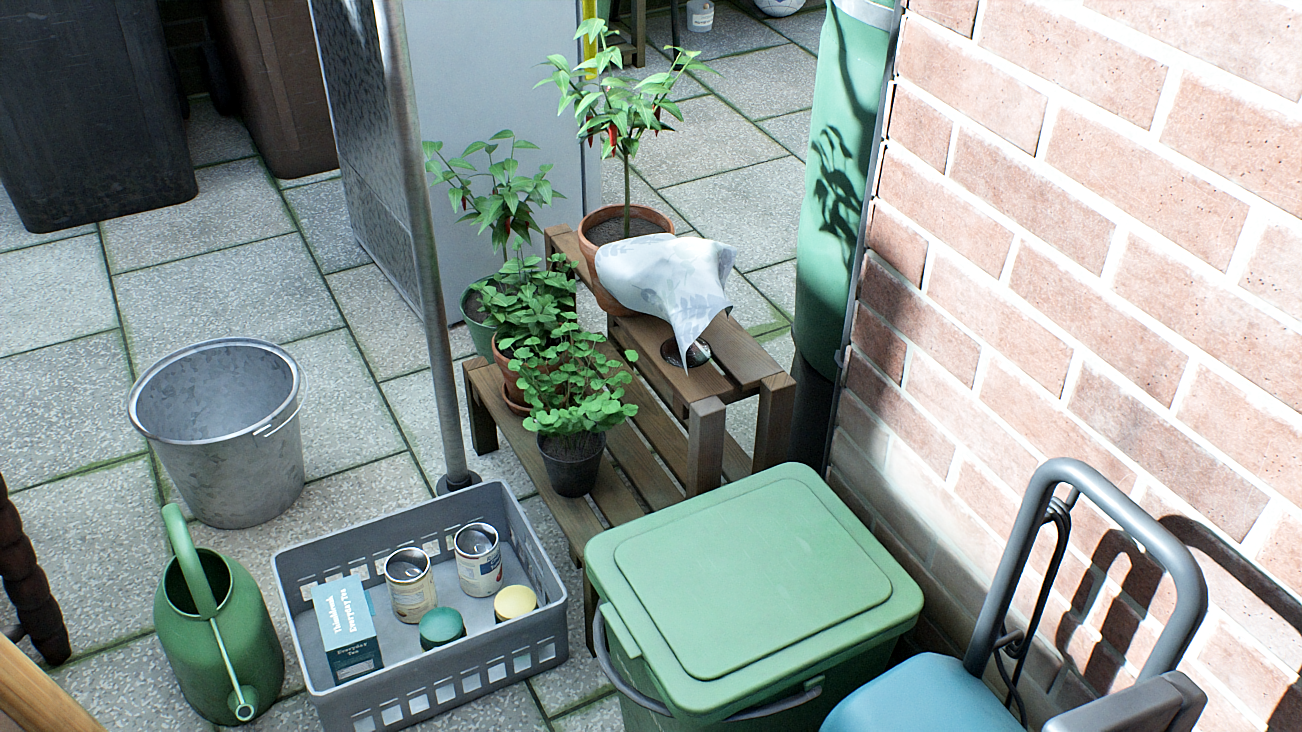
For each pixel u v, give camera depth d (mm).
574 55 2208
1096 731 744
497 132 2206
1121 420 1029
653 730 1436
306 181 2937
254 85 2742
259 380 2021
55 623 1672
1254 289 859
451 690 1690
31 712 523
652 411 1885
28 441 2127
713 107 3318
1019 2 992
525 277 1798
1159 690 790
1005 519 1234
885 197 1258
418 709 1663
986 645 1134
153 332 2404
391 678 1548
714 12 3927
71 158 2630
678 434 1840
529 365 1643
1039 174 1034
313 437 2145
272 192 2889
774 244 2715
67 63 2493
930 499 1357
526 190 2088
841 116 1534
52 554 1902
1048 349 1090
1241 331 882
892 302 1307
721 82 3460
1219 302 893
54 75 2496
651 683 1344
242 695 1456
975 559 1310
